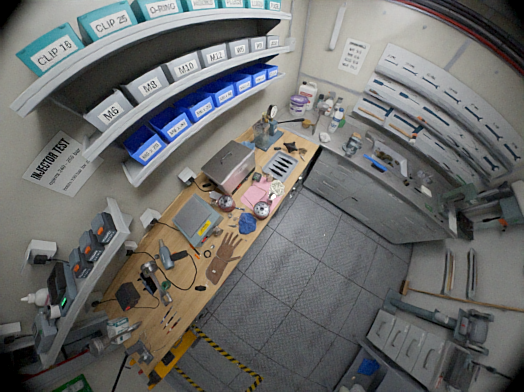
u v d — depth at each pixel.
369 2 0.321
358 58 0.652
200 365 0.840
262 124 0.829
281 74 0.627
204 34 0.316
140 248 0.611
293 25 0.572
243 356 0.923
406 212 0.878
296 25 0.587
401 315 0.903
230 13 0.222
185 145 0.597
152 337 0.422
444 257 0.817
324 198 1.740
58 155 0.163
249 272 1.360
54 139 0.140
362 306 1.102
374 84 0.725
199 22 0.198
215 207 0.778
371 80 0.716
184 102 0.444
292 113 1.160
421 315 0.644
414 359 0.373
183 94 0.429
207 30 0.311
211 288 0.576
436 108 0.513
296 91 1.232
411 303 0.892
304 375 0.791
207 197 0.809
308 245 1.477
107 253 0.271
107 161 0.311
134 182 0.319
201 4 0.167
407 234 1.034
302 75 1.042
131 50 0.194
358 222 1.567
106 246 0.297
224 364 0.868
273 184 0.822
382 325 0.831
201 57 0.288
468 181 0.562
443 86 0.392
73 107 0.141
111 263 0.458
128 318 0.450
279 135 1.019
